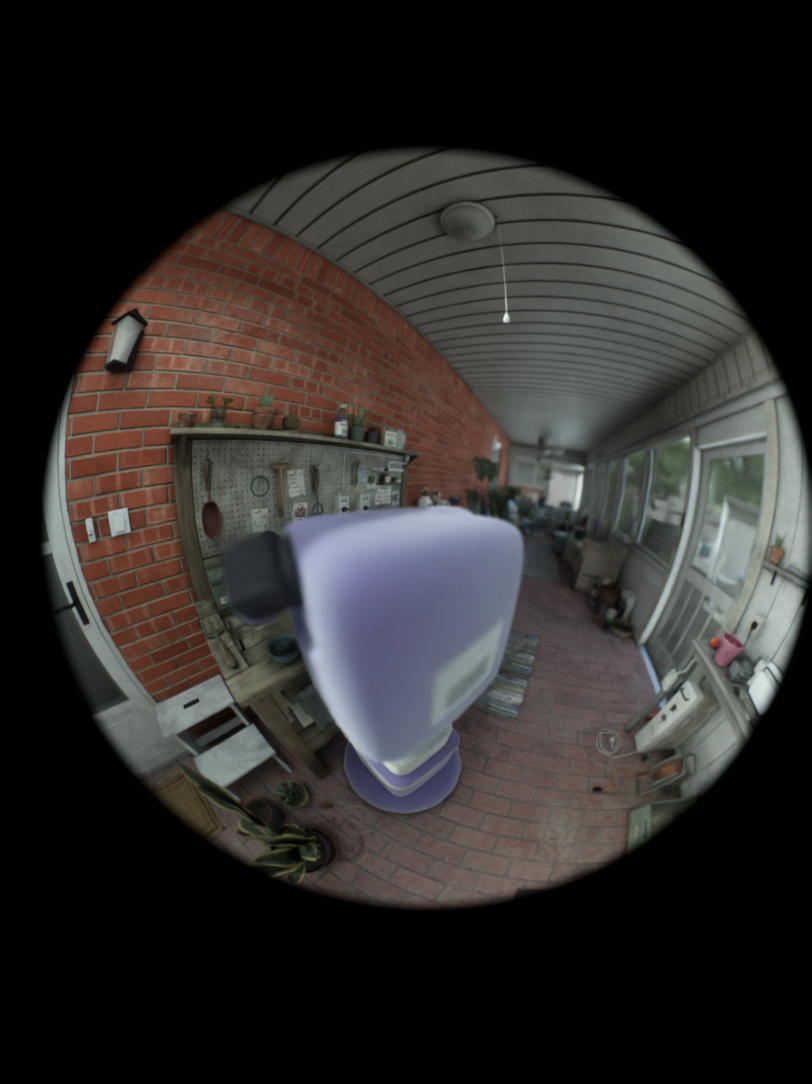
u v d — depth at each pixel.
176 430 0.336
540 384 2.129
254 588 0.204
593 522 4.332
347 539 0.237
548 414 3.145
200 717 0.333
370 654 0.179
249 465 0.691
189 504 0.488
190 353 0.321
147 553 0.364
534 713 1.000
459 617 0.261
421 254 0.582
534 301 0.838
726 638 0.298
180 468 0.431
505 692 1.197
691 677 0.576
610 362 1.185
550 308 0.855
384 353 1.213
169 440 0.385
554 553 4.283
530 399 2.692
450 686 0.284
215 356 0.417
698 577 0.877
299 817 0.278
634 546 2.140
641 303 0.423
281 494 0.828
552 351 1.380
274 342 0.605
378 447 1.207
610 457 3.396
